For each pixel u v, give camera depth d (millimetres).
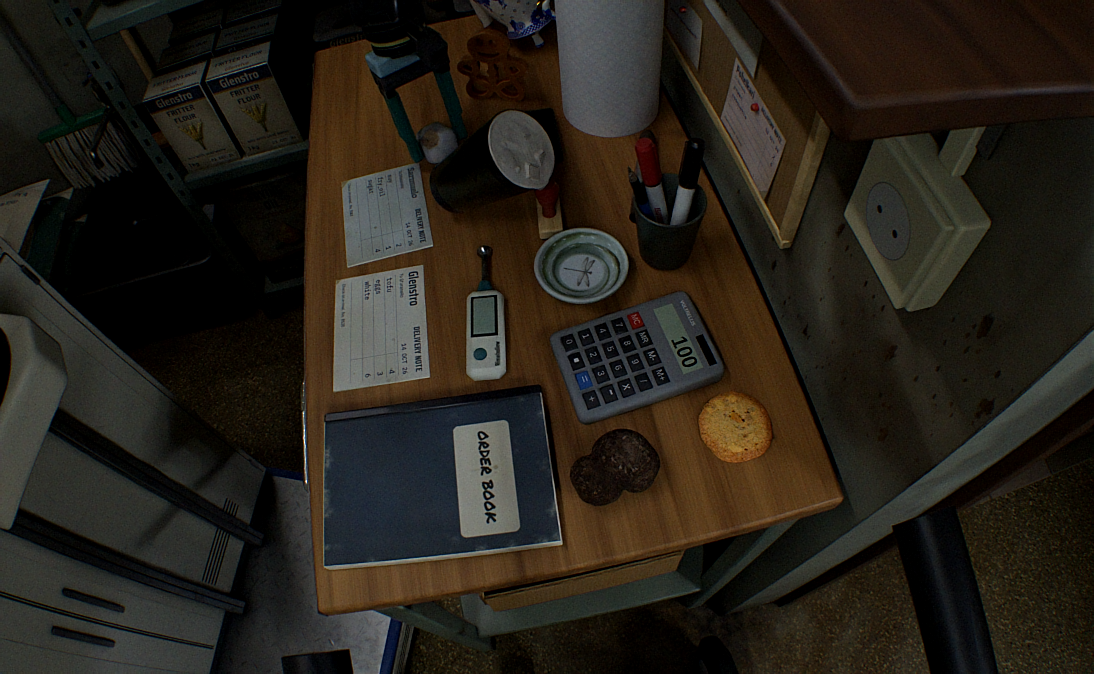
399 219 754
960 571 252
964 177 336
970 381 371
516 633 1249
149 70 1389
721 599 1206
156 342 1693
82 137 1485
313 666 257
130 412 858
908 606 1183
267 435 1519
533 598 960
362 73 915
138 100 1513
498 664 1220
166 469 946
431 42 605
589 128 792
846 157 469
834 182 499
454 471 581
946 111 172
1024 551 1197
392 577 550
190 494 970
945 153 333
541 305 678
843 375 557
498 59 788
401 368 653
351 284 712
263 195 1357
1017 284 310
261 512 1253
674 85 852
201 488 1042
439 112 849
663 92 833
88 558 738
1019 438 436
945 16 187
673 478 574
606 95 737
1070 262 265
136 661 858
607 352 625
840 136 179
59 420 697
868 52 177
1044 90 169
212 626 1073
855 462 560
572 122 807
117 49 1368
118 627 828
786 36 192
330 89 903
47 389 448
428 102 862
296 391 1574
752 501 556
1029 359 310
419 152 766
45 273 1470
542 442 588
